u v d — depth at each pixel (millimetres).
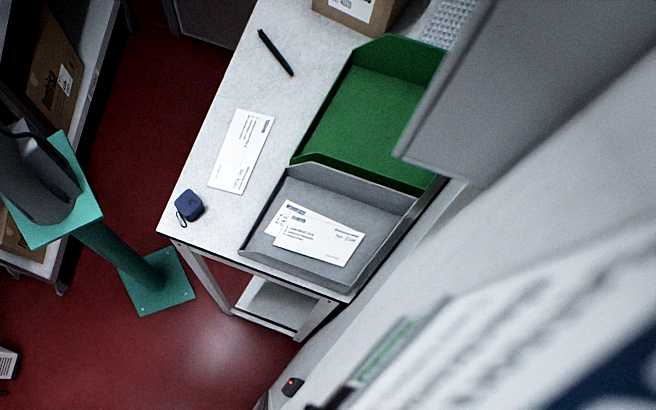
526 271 90
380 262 581
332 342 459
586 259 70
